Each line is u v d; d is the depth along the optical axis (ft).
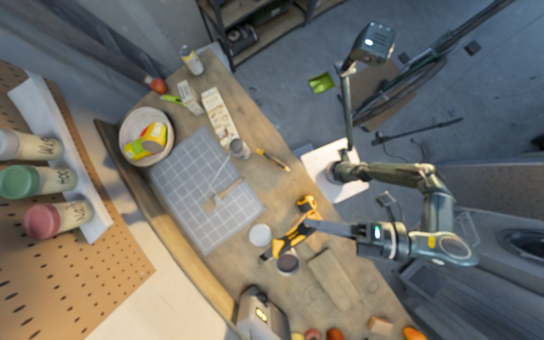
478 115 4.773
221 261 1.745
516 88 4.810
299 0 4.660
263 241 1.727
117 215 1.162
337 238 1.747
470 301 3.232
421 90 4.825
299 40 4.924
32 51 1.293
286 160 1.791
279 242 0.908
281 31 4.603
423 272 3.920
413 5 4.991
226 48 3.768
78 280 0.672
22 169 0.606
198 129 1.803
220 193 1.722
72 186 0.817
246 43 4.336
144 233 1.367
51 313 0.550
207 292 1.472
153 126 1.469
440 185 0.733
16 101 0.879
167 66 4.304
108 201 1.158
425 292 3.722
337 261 1.734
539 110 4.764
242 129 1.810
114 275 0.852
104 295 0.731
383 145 4.747
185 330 1.044
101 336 0.646
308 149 4.714
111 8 2.308
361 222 0.721
